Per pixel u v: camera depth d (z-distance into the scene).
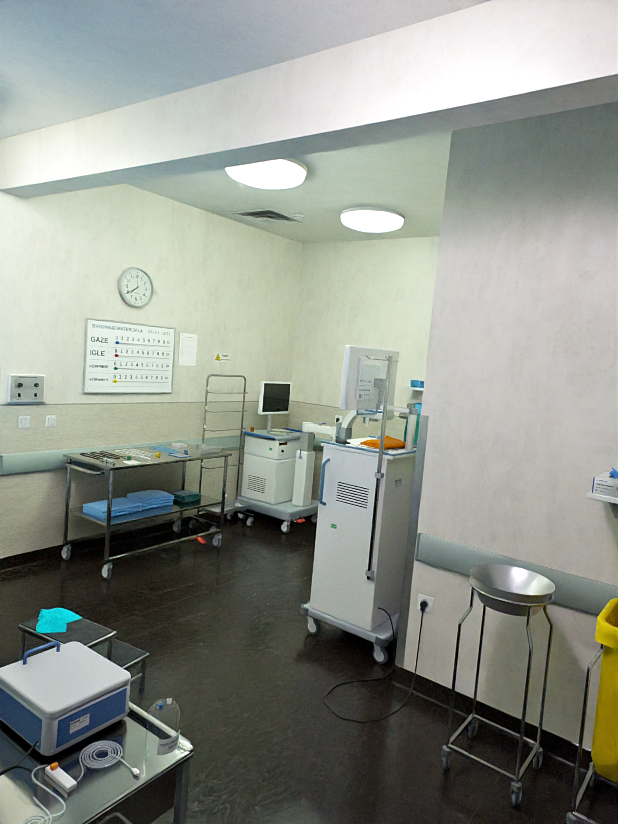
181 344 5.505
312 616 3.767
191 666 3.339
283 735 2.814
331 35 2.363
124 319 4.992
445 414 3.119
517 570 2.767
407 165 3.800
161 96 3.080
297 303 6.787
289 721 2.922
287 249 6.531
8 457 4.344
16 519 4.475
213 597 4.268
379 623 3.634
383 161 3.762
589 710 2.752
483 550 3.007
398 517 3.662
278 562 5.082
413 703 3.168
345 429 5.701
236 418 6.223
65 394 4.656
